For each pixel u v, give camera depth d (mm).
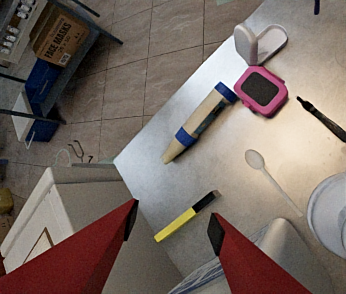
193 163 411
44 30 1340
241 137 366
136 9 1521
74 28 1371
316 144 304
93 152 1674
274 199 333
